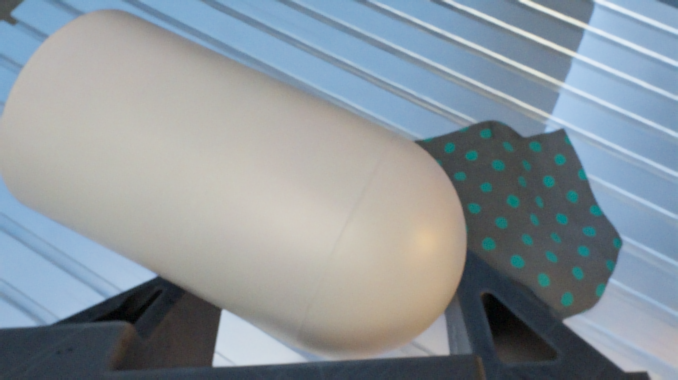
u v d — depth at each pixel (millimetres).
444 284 92
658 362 346
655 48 454
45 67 91
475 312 108
